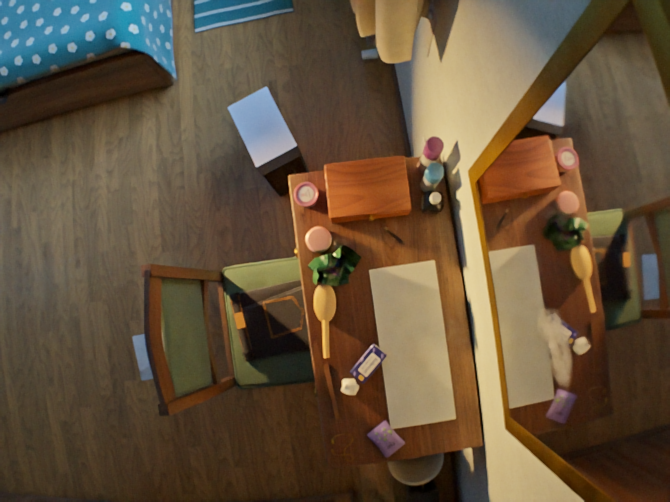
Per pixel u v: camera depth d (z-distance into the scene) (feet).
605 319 1.594
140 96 7.516
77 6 5.787
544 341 2.275
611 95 1.335
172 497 6.684
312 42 7.443
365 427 4.317
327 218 4.577
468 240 4.086
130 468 6.774
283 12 7.517
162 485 6.716
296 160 5.976
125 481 6.750
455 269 4.449
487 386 3.980
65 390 6.985
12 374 7.071
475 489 4.930
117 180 7.355
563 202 1.859
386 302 4.439
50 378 7.024
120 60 6.283
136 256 7.180
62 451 6.861
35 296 7.209
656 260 1.225
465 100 3.441
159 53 6.607
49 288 7.209
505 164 2.548
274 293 5.420
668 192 1.123
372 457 4.277
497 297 3.096
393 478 6.554
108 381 6.965
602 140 1.451
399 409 4.311
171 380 4.181
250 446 6.729
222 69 7.478
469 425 4.261
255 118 5.990
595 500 1.667
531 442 2.548
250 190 7.196
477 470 4.739
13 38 5.805
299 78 7.375
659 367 1.239
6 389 7.045
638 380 1.370
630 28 1.140
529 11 1.978
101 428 6.877
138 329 7.038
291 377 5.345
